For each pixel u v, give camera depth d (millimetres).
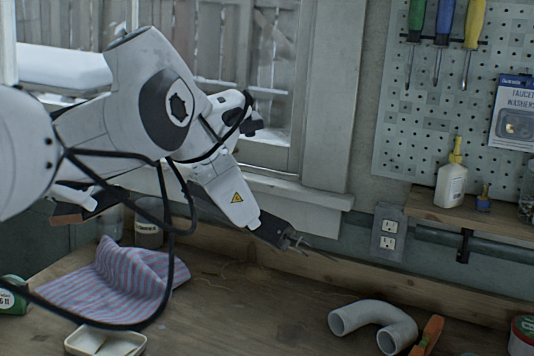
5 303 1034
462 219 963
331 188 1174
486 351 1027
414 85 1057
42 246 1581
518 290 1084
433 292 1132
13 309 1037
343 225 1203
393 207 1128
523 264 1070
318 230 1210
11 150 372
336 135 1144
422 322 1104
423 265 1150
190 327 1040
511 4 962
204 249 1339
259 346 1000
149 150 599
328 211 1191
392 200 1147
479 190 1051
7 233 1628
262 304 1129
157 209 1303
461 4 994
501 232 942
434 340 1029
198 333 1025
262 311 1106
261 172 1268
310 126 1163
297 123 1233
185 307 1102
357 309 1056
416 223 1137
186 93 647
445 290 1121
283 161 1267
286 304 1135
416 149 1082
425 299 1142
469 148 1042
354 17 1078
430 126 1062
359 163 1158
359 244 1197
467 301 1108
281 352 987
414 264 1158
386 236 1131
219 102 738
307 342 1019
